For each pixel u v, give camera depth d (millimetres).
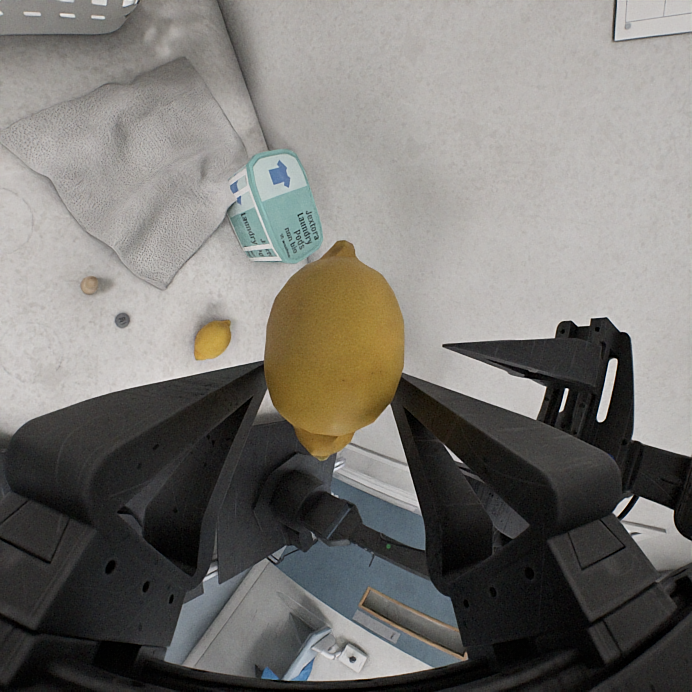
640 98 112
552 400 122
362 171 344
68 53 108
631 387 88
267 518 460
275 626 1210
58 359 187
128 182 213
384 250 426
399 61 207
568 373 85
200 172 278
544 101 167
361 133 301
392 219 378
